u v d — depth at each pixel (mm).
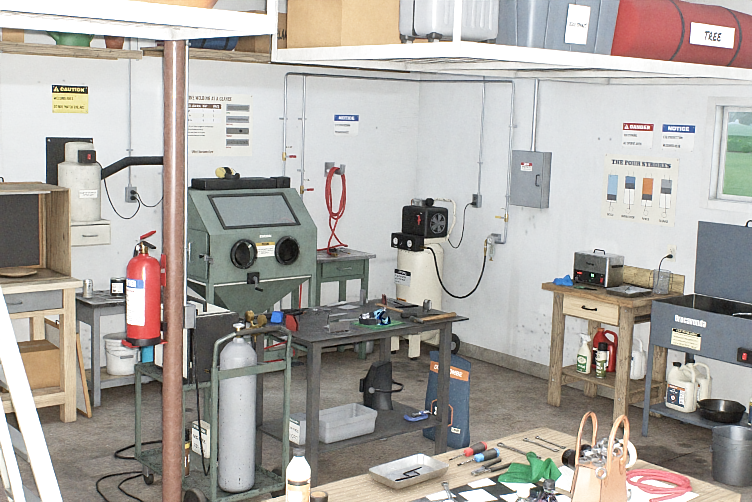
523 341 7813
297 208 7320
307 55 4210
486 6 3816
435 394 6103
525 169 7553
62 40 6309
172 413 4497
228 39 6989
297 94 7760
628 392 6499
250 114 7511
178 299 4434
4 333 3791
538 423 6561
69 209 6143
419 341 8113
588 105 7182
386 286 8609
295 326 5139
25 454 3931
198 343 4918
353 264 7887
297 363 7231
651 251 6850
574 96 7274
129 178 6935
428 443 6093
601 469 2791
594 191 7190
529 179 7529
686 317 6073
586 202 7252
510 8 3981
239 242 6839
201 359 4941
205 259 6686
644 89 6809
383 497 2987
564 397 7186
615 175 7037
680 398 6275
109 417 6381
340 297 8236
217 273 6789
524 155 7552
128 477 5378
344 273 7840
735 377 6420
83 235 6445
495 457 3348
